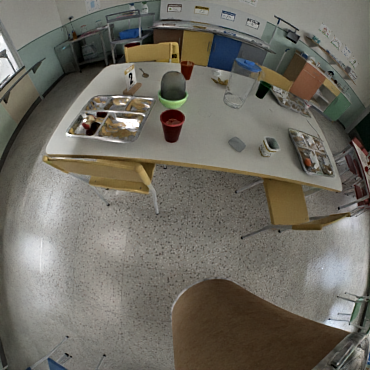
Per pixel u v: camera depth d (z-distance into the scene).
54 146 0.431
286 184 0.731
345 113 1.733
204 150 0.462
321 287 0.756
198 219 0.967
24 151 1.051
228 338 0.239
